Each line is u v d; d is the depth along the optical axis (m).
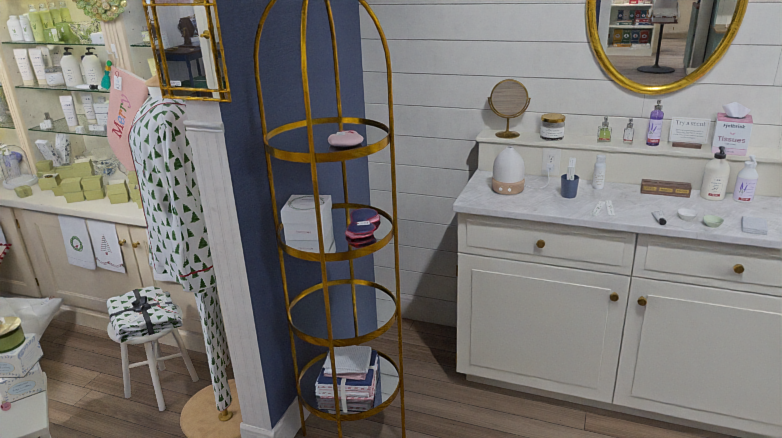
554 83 2.374
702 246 1.974
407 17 2.473
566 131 2.435
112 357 2.891
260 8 1.848
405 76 2.581
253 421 2.234
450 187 2.722
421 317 3.069
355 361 2.174
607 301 2.170
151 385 2.692
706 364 2.135
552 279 2.216
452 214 2.775
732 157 2.140
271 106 1.971
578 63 2.313
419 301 3.035
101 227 2.770
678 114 2.262
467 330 2.446
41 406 2.068
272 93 1.967
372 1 2.497
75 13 3.032
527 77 2.405
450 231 2.815
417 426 2.404
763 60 2.094
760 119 2.172
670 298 2.082
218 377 2.268
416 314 3.073
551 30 2.298
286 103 2.058
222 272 1.971
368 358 2.187
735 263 1.955
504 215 2.140
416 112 2.631
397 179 2.801
